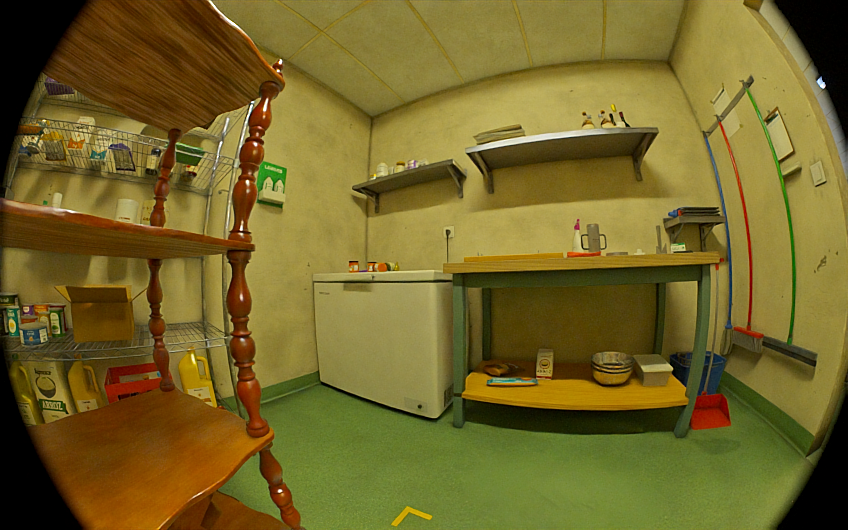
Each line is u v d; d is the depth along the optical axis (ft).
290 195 5.073
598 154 4.342
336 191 6.369
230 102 1.220
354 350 4.755
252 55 0.884
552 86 4.892
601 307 4.460
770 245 1.534
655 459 1.836
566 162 4.844
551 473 2.308
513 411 4.139
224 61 0.836
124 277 1.962
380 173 6.350
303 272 5.410
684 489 1.085
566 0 2.688
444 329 4.251
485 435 3.452
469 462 2.802
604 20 2.857
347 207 6.754
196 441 0.796
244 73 1.003
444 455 2.998
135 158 1.945
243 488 1.727
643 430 2.554
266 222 4.547
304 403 4.348
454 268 3.778
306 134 5.342
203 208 3.291
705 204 3.224
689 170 3.383
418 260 6.570
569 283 3.124
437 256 6.312
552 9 3.037
